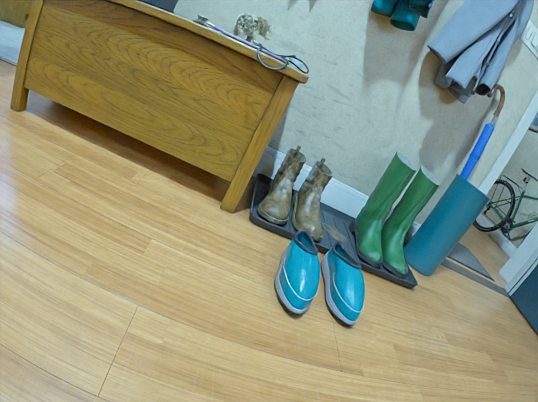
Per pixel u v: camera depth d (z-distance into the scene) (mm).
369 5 972
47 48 701
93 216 621
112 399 338
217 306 596
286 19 1005
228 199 911
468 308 1172
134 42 715
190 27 684
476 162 1154
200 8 983
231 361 498
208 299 600
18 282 392
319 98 1135
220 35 695
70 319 402
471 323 1059
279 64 729
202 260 692
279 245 909
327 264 871
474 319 1104
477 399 659
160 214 756
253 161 859
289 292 670
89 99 779
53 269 456
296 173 1084
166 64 746
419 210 1132
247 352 531
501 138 1180
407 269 1078
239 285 681
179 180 946
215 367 472
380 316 829
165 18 671
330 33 1025
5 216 472
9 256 416
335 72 1090
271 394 472
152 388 385
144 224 693
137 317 479
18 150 643
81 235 558
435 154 1225
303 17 1001
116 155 881
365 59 1064
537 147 3068
